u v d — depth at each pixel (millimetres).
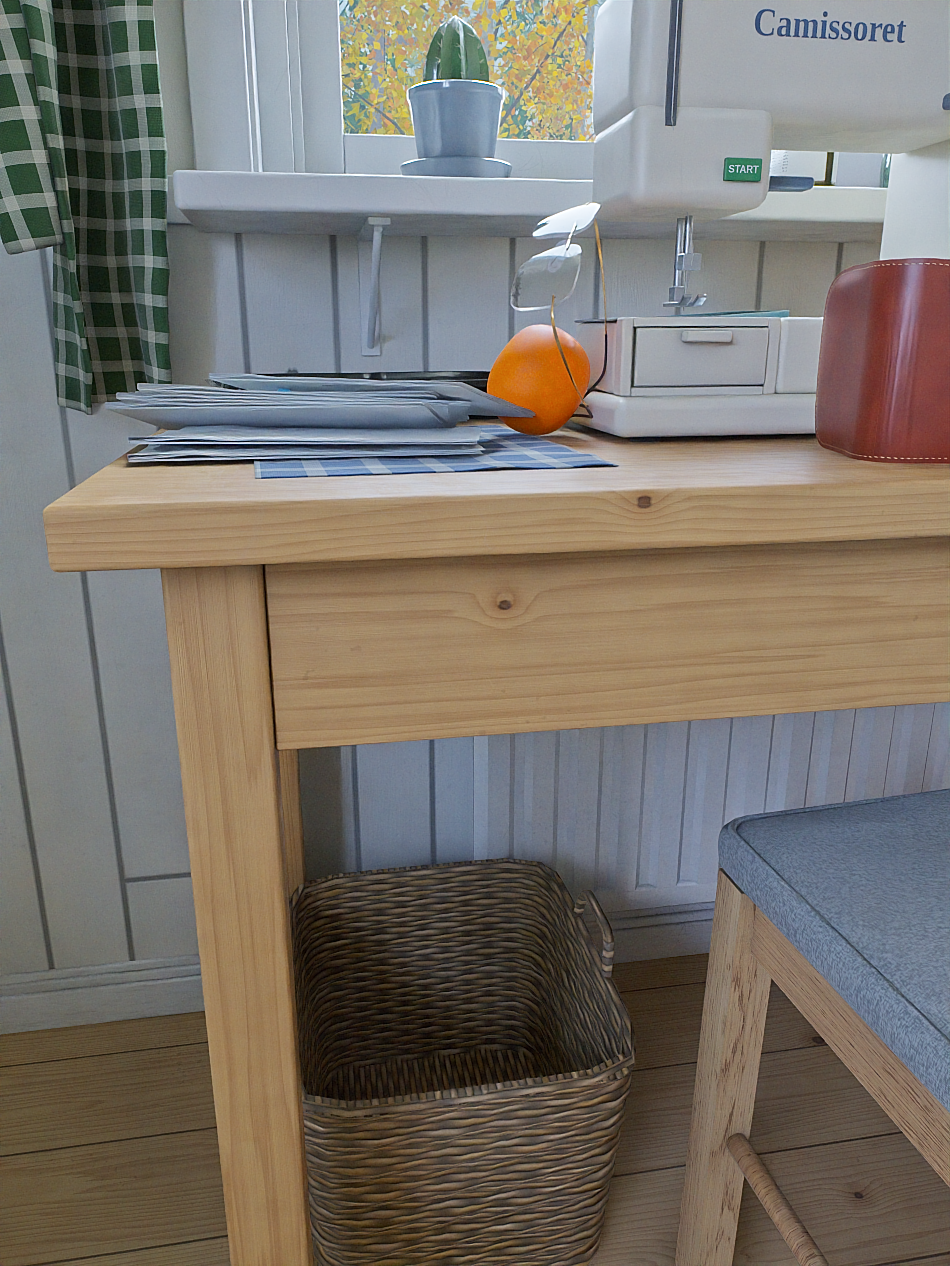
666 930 1288
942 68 633
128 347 965
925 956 535
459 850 1212
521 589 509
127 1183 958
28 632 1040
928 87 635
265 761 507
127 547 419
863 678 563
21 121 789
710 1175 766
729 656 543
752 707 555
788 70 617
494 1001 1115
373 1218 786
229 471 514
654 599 524
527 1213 818
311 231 944
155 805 1124
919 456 538
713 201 634
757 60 612
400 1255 810
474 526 443
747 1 601
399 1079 1083
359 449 560
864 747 1180
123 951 1172
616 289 1041
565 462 542
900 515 480
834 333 592
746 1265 872
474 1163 781
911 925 561
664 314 1058
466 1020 1118
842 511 474
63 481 1001
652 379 647
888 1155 989
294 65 1041
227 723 498
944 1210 927
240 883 526
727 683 548
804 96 623
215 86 909
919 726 1179
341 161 1095
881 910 579
